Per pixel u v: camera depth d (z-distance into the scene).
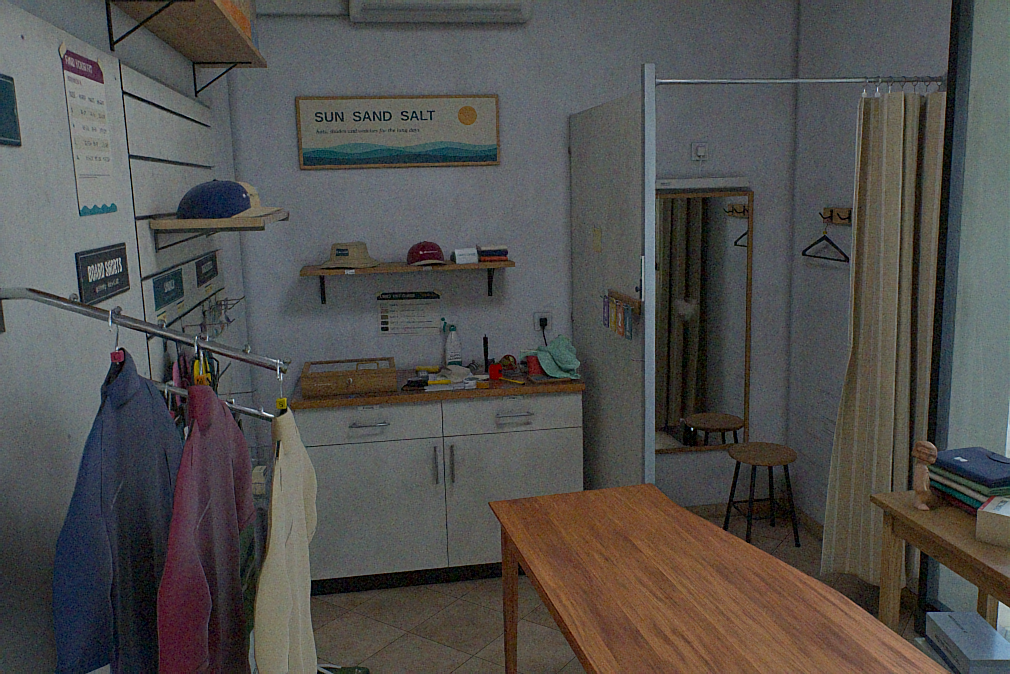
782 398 4.461
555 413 3.742
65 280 1.583
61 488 1.507
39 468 1.414
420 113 3.917
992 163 3.070
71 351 1.594
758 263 4.319
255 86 3.799
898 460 3.229
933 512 2.553
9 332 1.327
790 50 4.167
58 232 1.560
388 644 3.342
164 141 2.433
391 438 3.641
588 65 4.021
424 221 4.015
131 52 2.200
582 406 4.095
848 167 3.787
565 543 2.400
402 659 3.233
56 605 1.059
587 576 2.195
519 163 4.043
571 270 4.168
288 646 1.203
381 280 4.027
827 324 4.033
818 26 3.970
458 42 3.909
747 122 4.191
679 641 1.873
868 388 3.272
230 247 3.608
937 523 2.472
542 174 4.069
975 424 3.233
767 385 4.435
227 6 2.407
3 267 1.318
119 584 1.241
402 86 3.900
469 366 4.107
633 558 2.292
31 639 1.346
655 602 2.049
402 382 3.839
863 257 3.238
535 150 4.045
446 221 4.031
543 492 3.792
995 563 2.209
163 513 1.543
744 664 1.777
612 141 3.367
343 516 3.662
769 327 4.385
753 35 4.125
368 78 3.871
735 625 1.933
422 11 3.697
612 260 3.456
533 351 3.939
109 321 1.288
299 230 3.930
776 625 1.928
